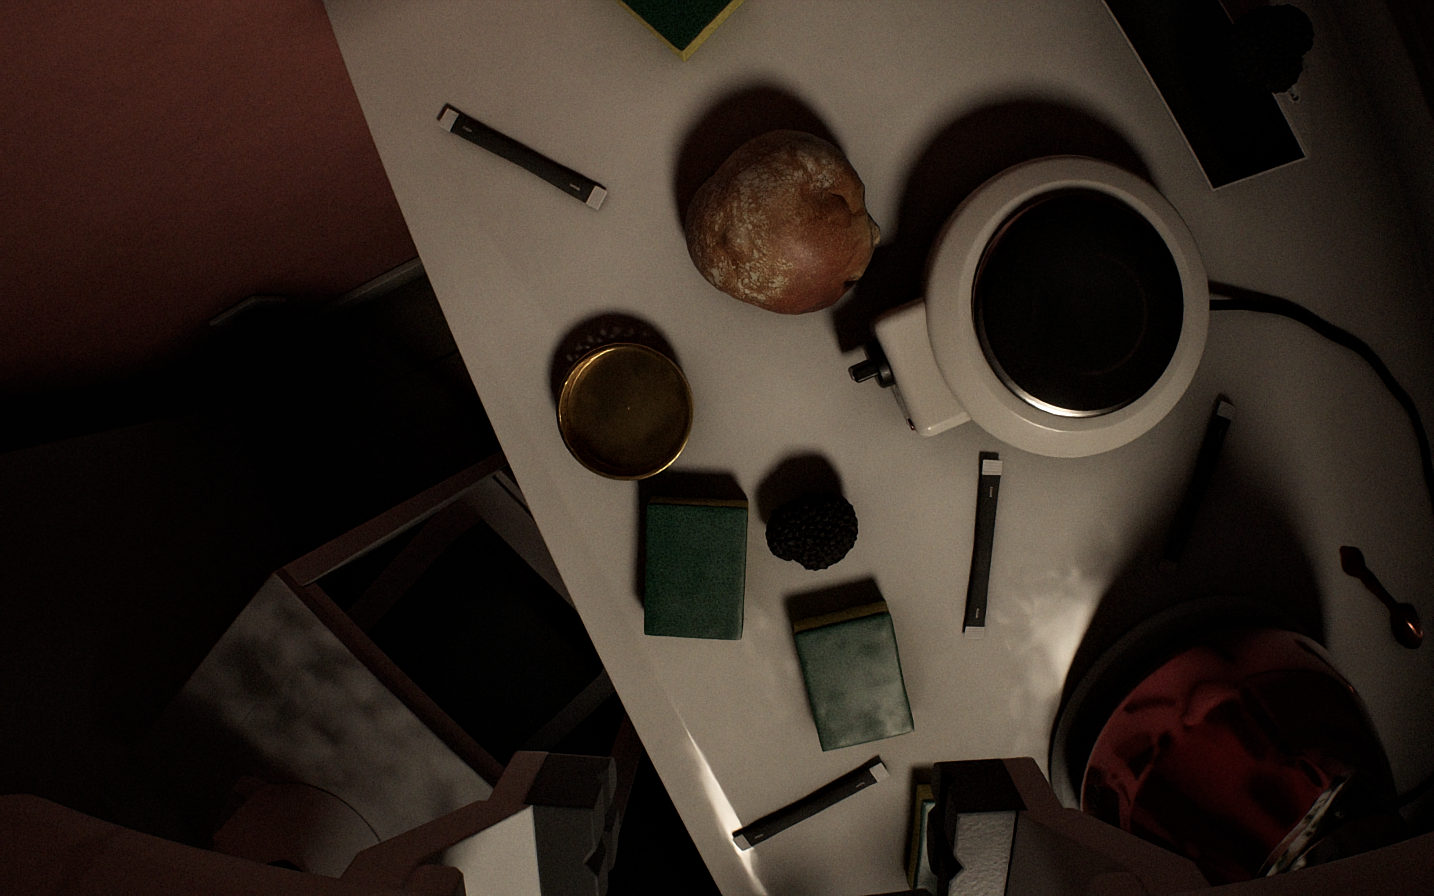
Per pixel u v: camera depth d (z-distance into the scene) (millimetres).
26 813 70
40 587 764
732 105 479
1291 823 338
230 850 570
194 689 653
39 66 366
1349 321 478
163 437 1080
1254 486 493
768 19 472
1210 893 70
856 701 494
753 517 507
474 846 97
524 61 481
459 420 1407
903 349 447
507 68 481
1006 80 471
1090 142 473
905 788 525
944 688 516
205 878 69
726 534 485
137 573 934
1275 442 489
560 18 477
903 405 463
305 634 641
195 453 1140
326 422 1417
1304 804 339
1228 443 491
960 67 471
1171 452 493
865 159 480
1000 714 517
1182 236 426
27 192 484
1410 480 488
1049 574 505
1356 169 465
